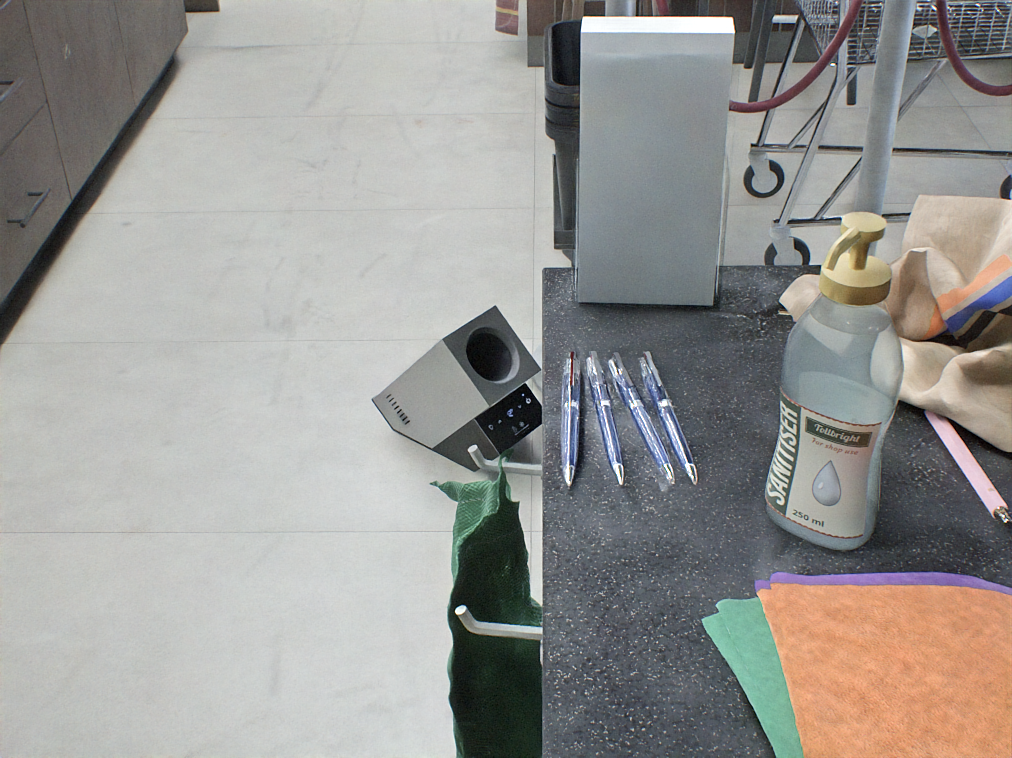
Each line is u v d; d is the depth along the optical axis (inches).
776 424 32.72
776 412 33.16
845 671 24.60
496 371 88.14
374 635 75.47
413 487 86.95
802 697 23.96
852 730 23.41
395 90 147.94
